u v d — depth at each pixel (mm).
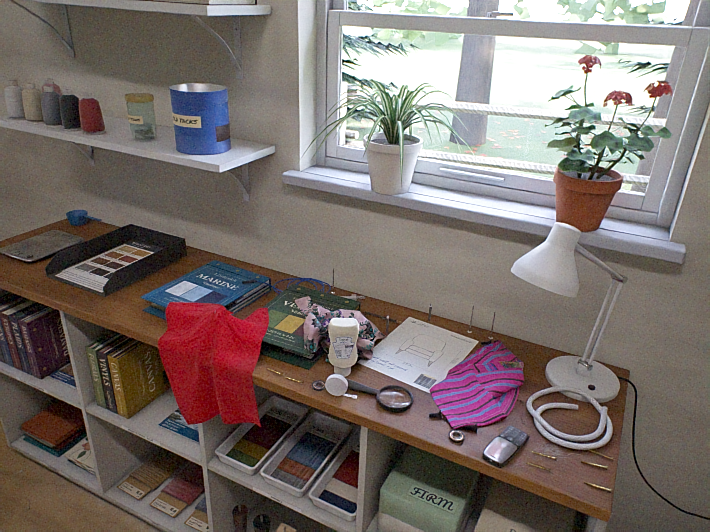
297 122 1639
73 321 1733
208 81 1732
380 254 1679
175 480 2057
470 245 1532
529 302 1516
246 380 1381
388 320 1542
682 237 1284
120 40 1832
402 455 1503
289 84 1604
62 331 2001
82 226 2158
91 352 1757
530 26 1351
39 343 1931
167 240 1973
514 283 1515
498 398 1319
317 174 1676
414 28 1478
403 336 1546
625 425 1524
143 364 1809
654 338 1399
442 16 1436
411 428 1221
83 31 1891
